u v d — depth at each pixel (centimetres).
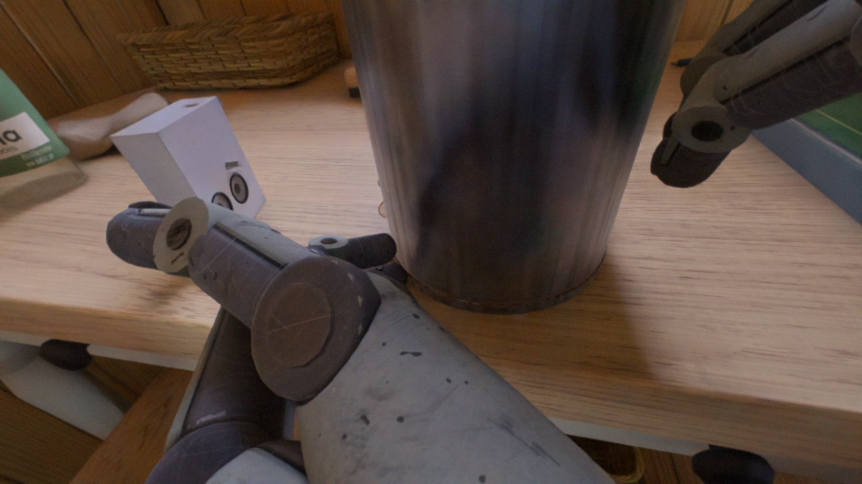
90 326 18.4
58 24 55.6
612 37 8.4
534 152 10.1
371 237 13.3
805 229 17.9
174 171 16.7
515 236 12.1
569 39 8.2
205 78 53.2
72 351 25.8
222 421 5.0
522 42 8.2
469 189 11.2
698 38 56.8
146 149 15.9
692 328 13.7
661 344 13.2
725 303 14.5
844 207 18.7
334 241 12.2
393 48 9.5
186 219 6.8
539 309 14.9
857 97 25.3
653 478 71.6
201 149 18.3
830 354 12.4
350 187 25.3
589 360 12.9
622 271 16.5
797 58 5.3
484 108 9.4
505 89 9.0
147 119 17.2
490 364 13.2
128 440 41.7
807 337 13.0
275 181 27.1
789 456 13.1
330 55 60.9
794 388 11.6
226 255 6.0
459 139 10.2
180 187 17.2
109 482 38.2
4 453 52.9
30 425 55.5
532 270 13.3
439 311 15.4
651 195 21.5
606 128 10.2
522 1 7.7
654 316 14.3
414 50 9.1
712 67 7.3
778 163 23.3
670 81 40.0
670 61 47.2
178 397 45.6
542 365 12.9
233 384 5.6
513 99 9.1
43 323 19.4
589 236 13.2
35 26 53.1
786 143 23.4
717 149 7.5
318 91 49.2
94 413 49.2
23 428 54.8
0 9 49.5
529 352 13.4
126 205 25.7
